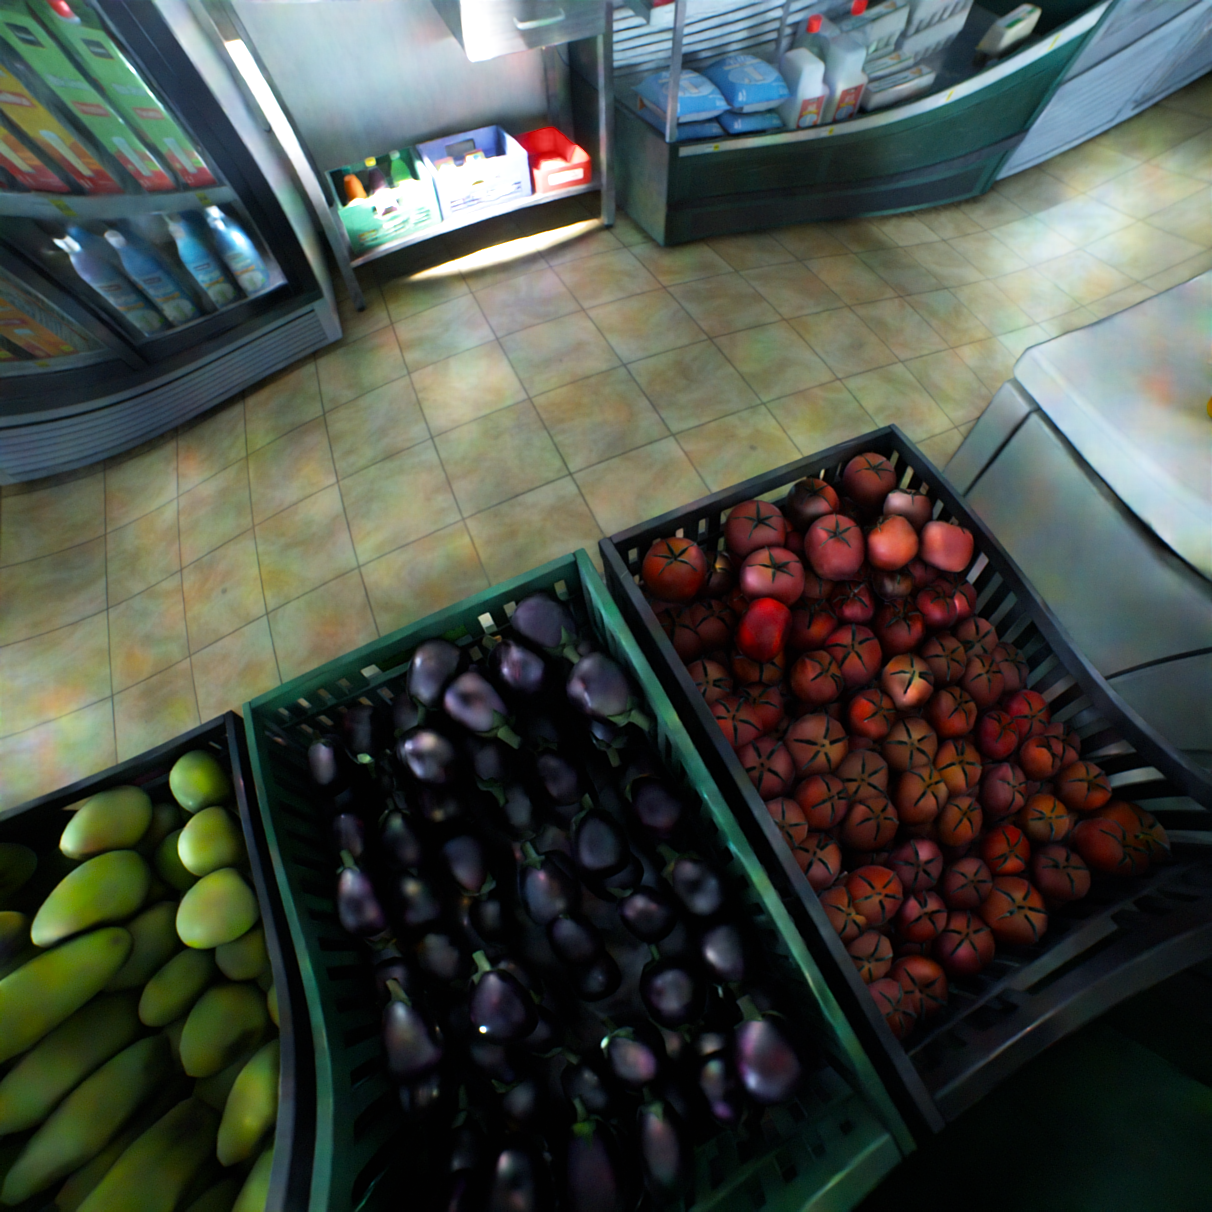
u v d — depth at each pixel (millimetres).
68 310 1277
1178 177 2270
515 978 414
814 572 608
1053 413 636
